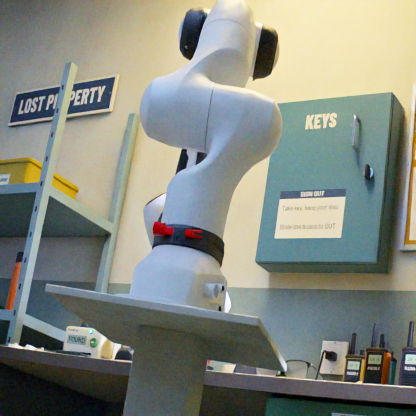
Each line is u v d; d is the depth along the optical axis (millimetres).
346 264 2303
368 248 2259
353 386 1601
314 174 2437
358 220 2305
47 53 3525
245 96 1420
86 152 3182
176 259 1286
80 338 2394
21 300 2553
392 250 2328
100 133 3170
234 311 2572
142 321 1300
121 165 2999
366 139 2370
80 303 1274
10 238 3285
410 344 1815
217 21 1560
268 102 1425
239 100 1414
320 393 1637
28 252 2596
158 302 1206
